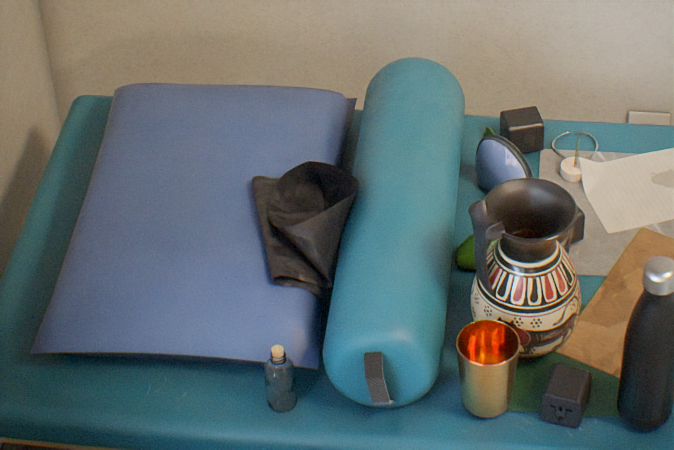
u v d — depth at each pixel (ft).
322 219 7.118
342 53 9.060
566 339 6.965
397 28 8.915
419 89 7.829
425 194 7.270
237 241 7.224
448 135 7.687
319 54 9.082
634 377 6.533
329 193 7.543
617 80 8.946
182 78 9.299
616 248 7.603
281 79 9.218
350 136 8.320
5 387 7.010
